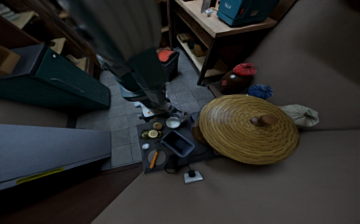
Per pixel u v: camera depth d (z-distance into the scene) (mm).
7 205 601
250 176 347
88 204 416
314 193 224
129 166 976
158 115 900
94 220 295
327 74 628
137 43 118
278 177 308
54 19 1321
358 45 505
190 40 1730
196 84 1561
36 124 973
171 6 1447
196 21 969
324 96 672
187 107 1380
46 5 1005
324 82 651
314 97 718
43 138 623
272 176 320
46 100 957
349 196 200
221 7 751
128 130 1279
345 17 512
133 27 101
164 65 1197
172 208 274
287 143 260
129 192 424
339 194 209
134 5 90
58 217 368
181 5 1087
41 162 577
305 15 629
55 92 874
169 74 1435
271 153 255
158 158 650
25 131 560
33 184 824
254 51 1009
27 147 546
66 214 377
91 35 110
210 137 297
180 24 1709
